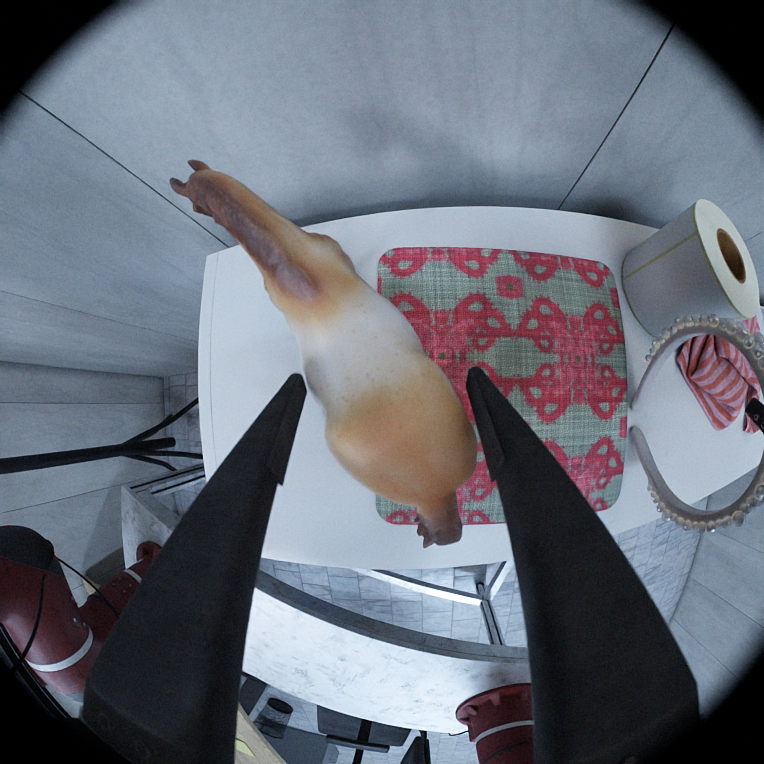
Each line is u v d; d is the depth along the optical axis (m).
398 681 0.331
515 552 0.053
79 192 0.109
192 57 0.057
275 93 0.105
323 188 0.214
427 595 1.049
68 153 0.068
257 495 0.062
